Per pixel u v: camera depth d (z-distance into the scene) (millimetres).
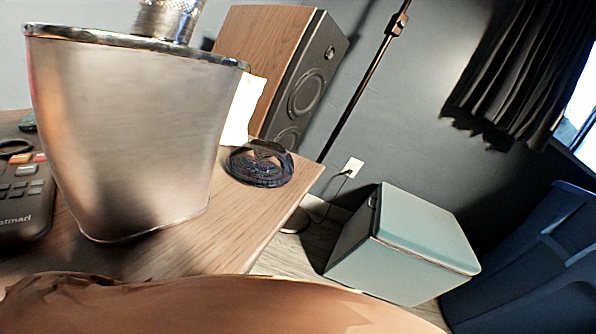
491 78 543
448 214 741
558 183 428
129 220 76
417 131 778
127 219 74
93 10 174
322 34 298
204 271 86
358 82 780
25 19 100
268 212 154
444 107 698
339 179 989
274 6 284
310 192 1074
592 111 455
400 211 621
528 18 332
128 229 77
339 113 862
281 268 669
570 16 257
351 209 1035
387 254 511
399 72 706
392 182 904
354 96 654
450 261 439
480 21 483
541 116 455
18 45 112
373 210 689
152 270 73
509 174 680
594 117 443
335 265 608
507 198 717
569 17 261
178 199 98
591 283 186
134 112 54
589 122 469
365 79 616
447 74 639
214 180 168
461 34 542
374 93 777
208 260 94
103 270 59
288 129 441
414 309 586
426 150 794
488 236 817
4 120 95
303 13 269
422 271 485
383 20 627
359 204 1008
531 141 496
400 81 720
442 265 454
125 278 62
